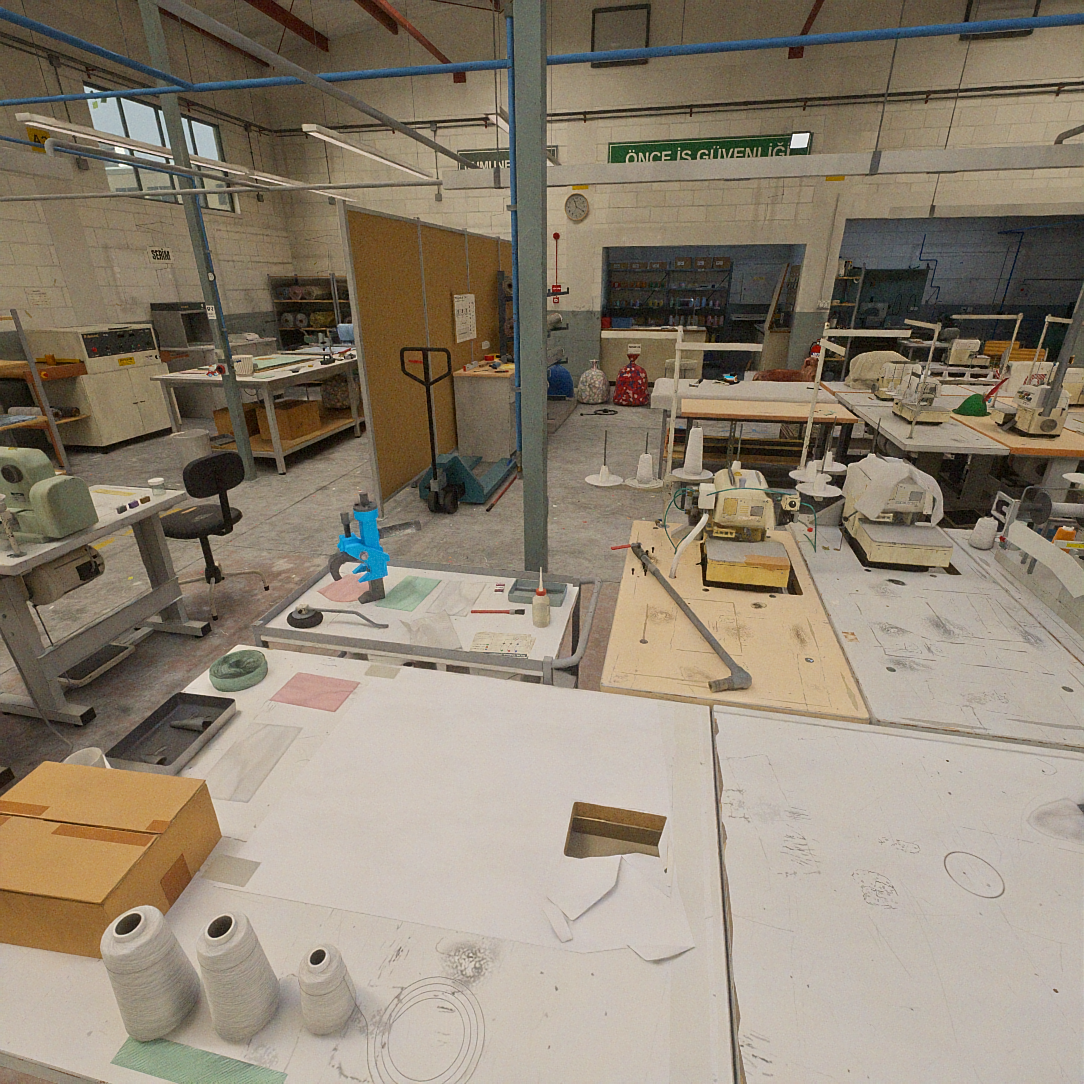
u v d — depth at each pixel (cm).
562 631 155.1
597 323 931.3
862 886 92.4
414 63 842.5
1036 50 703.9
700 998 78.1
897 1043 73.4
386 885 92.7
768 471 550.4
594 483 218.3
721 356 1177.6
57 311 625.4
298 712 130.2
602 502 475.7
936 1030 74.7
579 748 119.6
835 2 724.4
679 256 1152.0
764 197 819.2
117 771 97.7
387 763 116.1
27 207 588.8
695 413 427.7
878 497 192.2
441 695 135.1
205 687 138.3
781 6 736.2
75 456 607.4
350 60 857.7
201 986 79.7
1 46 555.4
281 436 576.4
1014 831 101.5
